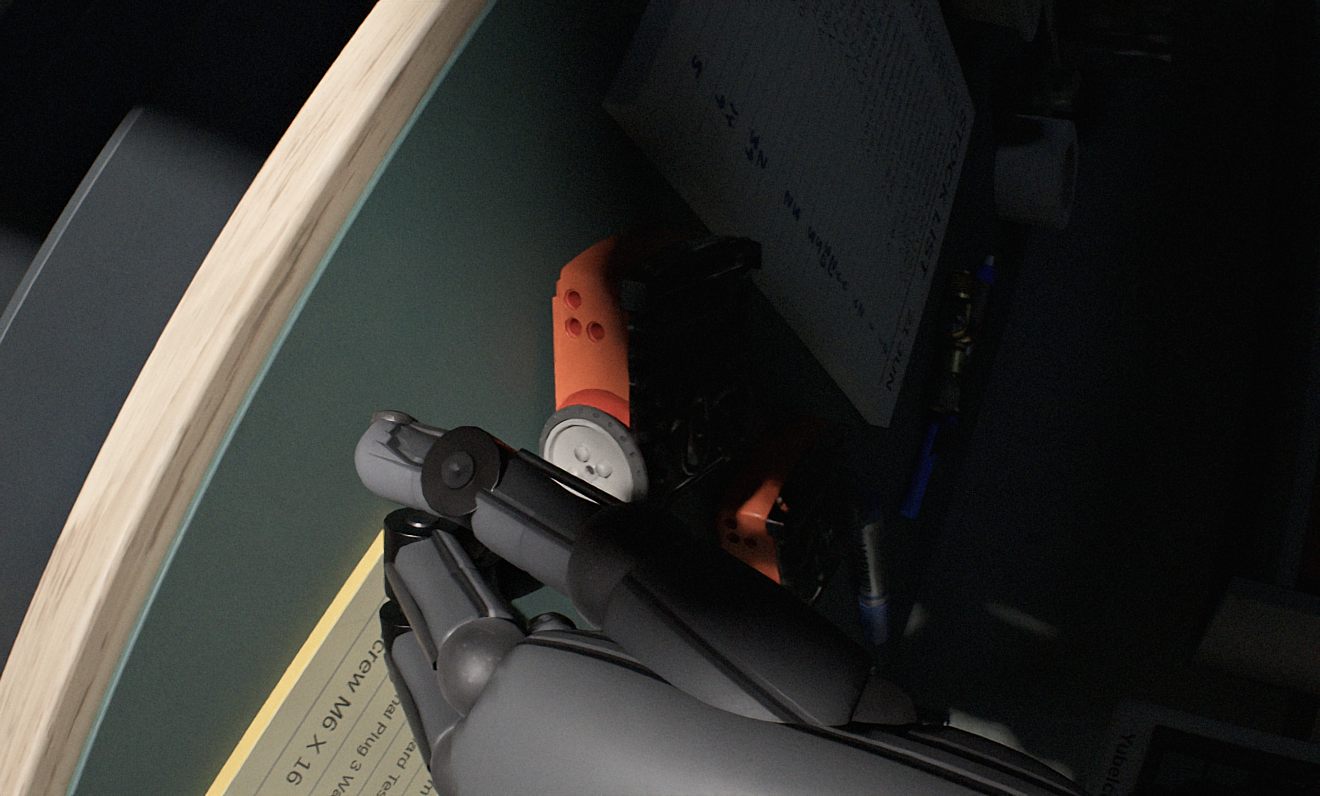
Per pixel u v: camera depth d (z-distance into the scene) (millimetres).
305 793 221
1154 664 602
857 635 588
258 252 201
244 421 196
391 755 246
